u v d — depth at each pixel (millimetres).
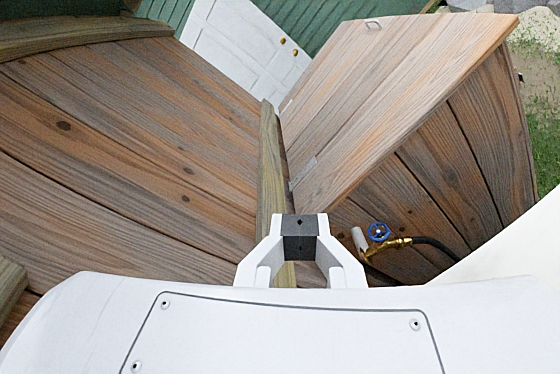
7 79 269
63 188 262
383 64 578
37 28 345
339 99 709
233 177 593
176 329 55
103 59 514
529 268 226
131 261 276
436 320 53
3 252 169
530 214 248
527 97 942
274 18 2061
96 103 403
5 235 178
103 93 436
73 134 322
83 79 414
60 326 52
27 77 305
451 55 378
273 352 51
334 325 55
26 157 241
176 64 844
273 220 104
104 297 62
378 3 2030
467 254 781
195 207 428
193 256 353
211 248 390
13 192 207
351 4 2028
